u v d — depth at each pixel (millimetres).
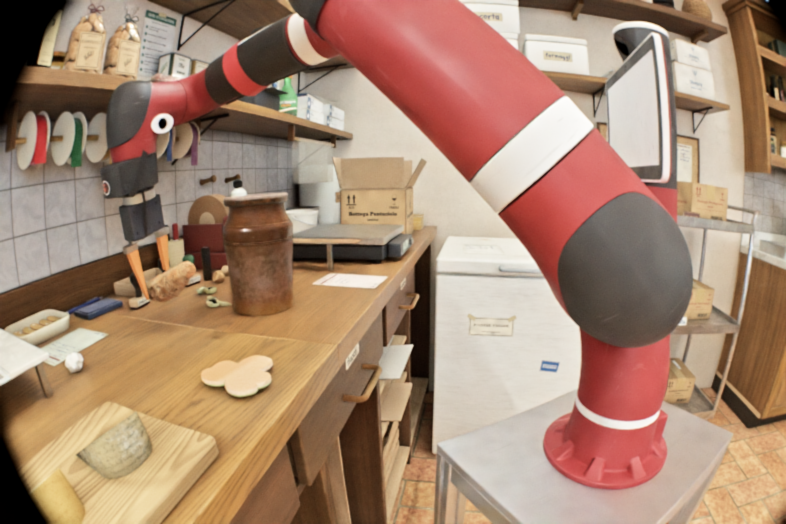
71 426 287
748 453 1252
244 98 1081
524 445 567
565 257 270
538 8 1620
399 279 1037
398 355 1242
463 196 1916
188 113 563
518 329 1408
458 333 1444
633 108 408
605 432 469
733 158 1615
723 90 1531
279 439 382
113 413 308
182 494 242
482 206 1914
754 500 956
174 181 1023
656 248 248
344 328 636
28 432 246
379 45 264
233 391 399
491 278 1381
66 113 465
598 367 480
